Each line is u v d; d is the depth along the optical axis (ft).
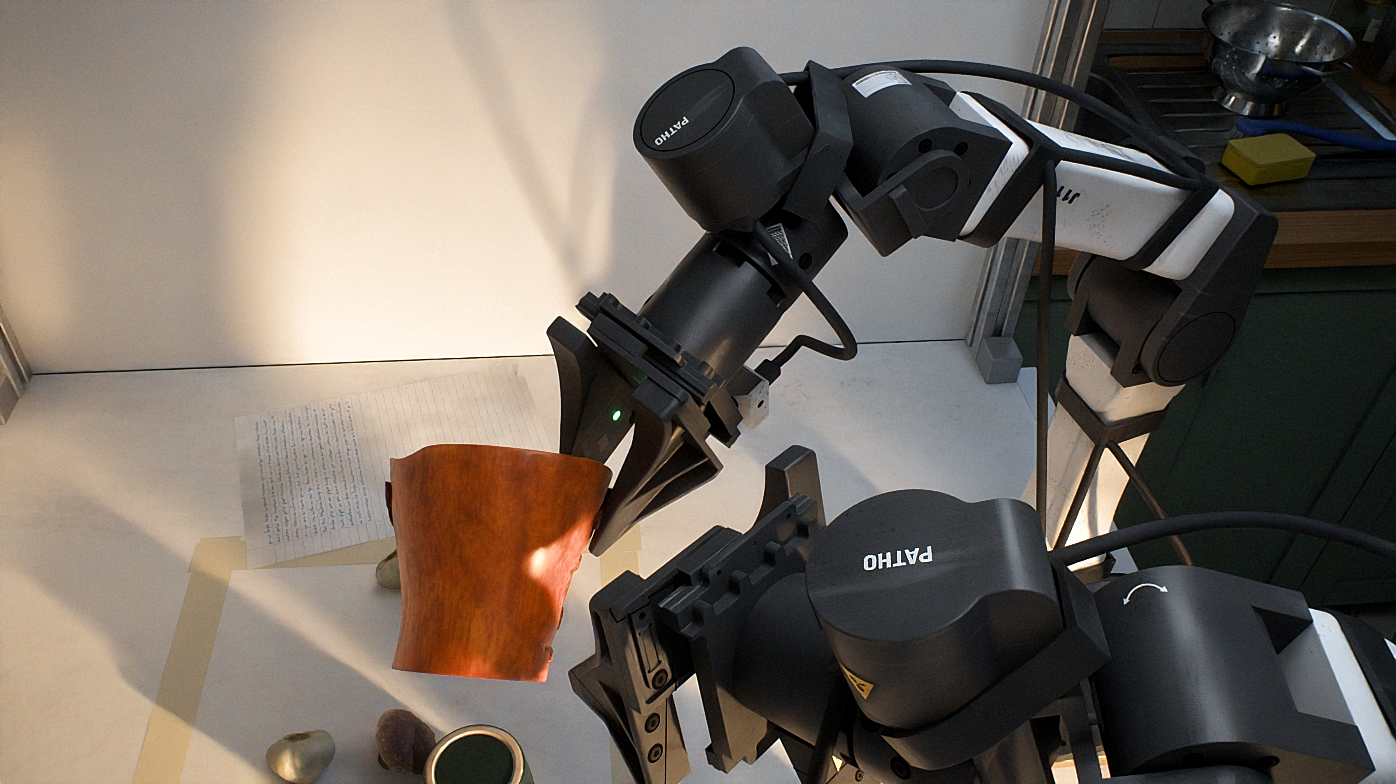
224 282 3.784
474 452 1.713
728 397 1.788
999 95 3.636
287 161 3.516
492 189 3.661
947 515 1.117
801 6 3.365
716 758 1.463
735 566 1.378
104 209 3.556
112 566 3.337
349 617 3.237
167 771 2.861
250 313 3.878
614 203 3.746
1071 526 2.560
